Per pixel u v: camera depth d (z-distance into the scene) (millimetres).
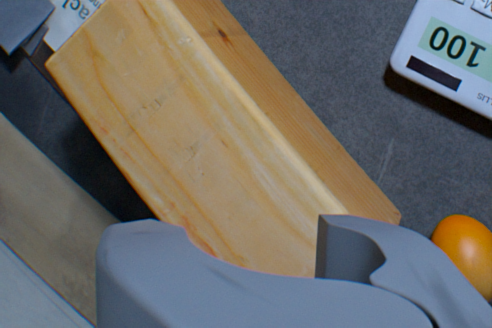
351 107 391
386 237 166
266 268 306
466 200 376
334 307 120
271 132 309
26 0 427
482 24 359
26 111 438
